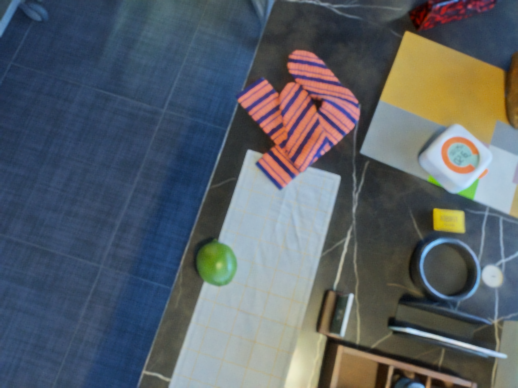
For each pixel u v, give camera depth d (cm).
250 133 74.9
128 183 147.1
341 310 62.3
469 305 69.7
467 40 82.8
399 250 71.3
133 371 132.0
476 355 64.9
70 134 150.2
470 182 70.6
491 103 79.1
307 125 74.5
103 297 137.0
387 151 75.3
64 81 155.2
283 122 74.8
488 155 71.9
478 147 72.2
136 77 157.5
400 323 67.8
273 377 64.8
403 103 77.9
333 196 72.8
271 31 80.4
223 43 163.5
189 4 167.0
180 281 67.6
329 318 65.5
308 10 82.2
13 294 135.4
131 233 142.8
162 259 141.3
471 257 68.4
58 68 156.4
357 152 75.3
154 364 64.3
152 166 149.2
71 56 157.9
